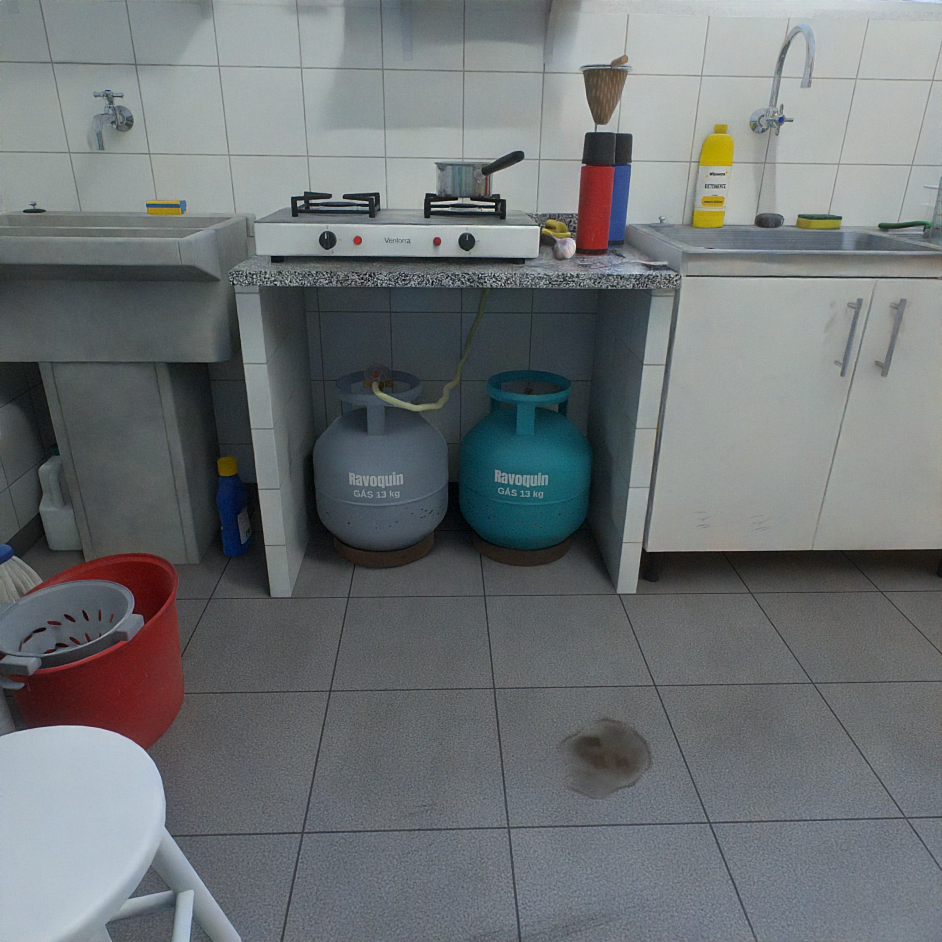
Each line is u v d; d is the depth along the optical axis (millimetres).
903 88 1876
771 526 1798
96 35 1757
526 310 2074
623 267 1573
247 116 1842
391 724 1435
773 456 1719
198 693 1506
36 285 1618
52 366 1721
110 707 1264
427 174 1915
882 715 1477
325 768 1332
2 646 1189
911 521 1808
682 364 1616
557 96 1852
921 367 1642
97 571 1472
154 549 1933
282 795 1276
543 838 1205
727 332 1590
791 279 1548
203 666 1583
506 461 1825
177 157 1874
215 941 997
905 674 1593
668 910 1096
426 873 1145
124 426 1789
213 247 1565
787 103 1880
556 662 1612
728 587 1895
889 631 1733
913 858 1182
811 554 2053
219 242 1619
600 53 1816
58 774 751
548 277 1494
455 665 1598
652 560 1888
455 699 1501
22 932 600
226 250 1667
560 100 1856
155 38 1764
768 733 1427
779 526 1799
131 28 1754
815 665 1616
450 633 1701
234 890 1114
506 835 1210
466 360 1963
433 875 1142
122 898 644
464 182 1613
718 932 1066
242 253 1807
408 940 1049
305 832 1209
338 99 1834
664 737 1414
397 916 1081
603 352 1999
